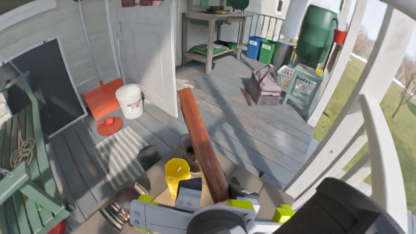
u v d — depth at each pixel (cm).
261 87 173.3
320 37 195.1
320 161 63.7
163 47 117.3
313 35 199.3
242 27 256.6
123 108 142.8
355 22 90.5
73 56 122.8
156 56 127.4
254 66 279.3
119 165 110.8
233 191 18.3
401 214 11.1
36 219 35.0
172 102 145.6
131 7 114.3
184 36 229.4
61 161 103.9
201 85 210.3
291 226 5.3
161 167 54.2
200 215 12.3
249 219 12.8
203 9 228.8
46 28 86.5
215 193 19.8
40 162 53.3
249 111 176.0
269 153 133.7
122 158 116.2
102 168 107.5
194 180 18.8
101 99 149.0
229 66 267.4
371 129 27.2
